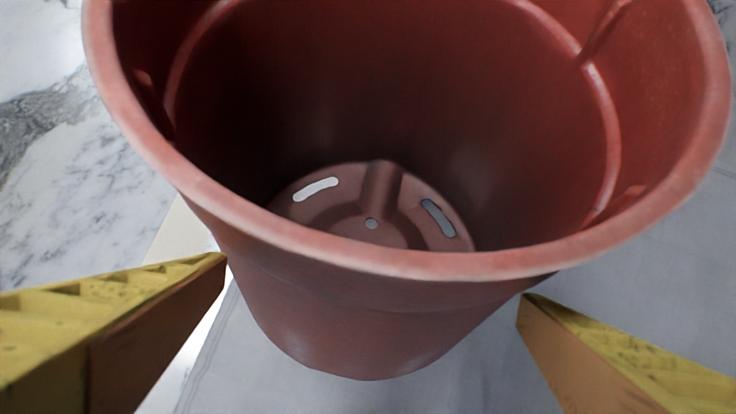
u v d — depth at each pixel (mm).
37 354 70
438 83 256
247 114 236
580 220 169
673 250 414
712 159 125
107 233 389
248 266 161
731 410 83
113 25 132
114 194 396
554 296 399
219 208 106
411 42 244
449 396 377
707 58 144
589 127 192
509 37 220
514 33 218
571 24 199
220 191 108
